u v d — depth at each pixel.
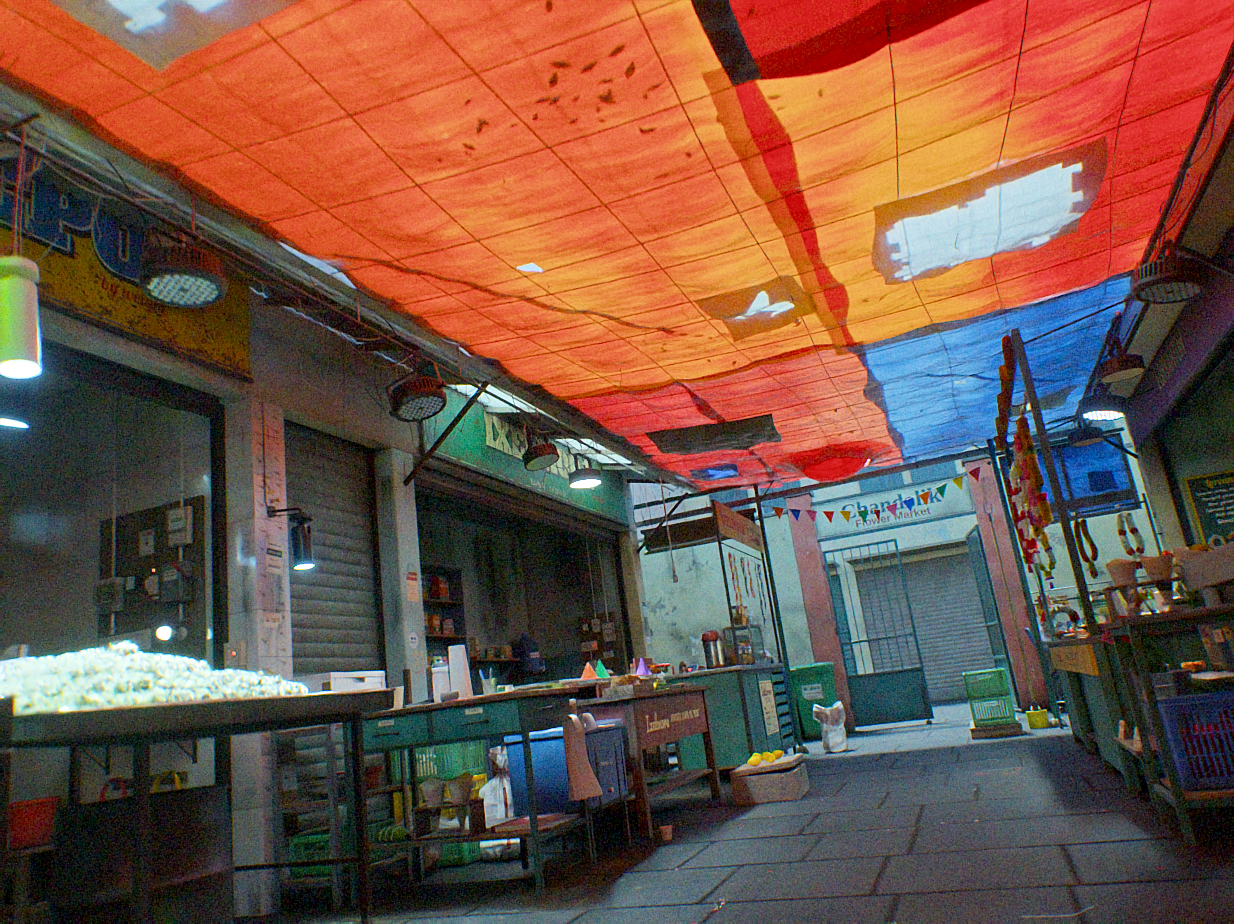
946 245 4.245
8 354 2.365
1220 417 7.714
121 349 3.880
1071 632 6.159
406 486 5.722
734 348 5.490
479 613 8.827
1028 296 5.230
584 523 8.822
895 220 3.974
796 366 5.922
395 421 5.762
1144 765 3.555
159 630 4.302
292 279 4.558
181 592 4.394
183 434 4.700
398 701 4.017
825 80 2.995
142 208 3.112
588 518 8.633
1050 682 7.746
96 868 2.141
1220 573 1.946
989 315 5.440
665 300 4.682
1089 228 4.549
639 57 2.818
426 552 8.174
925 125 3.312
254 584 4.335
